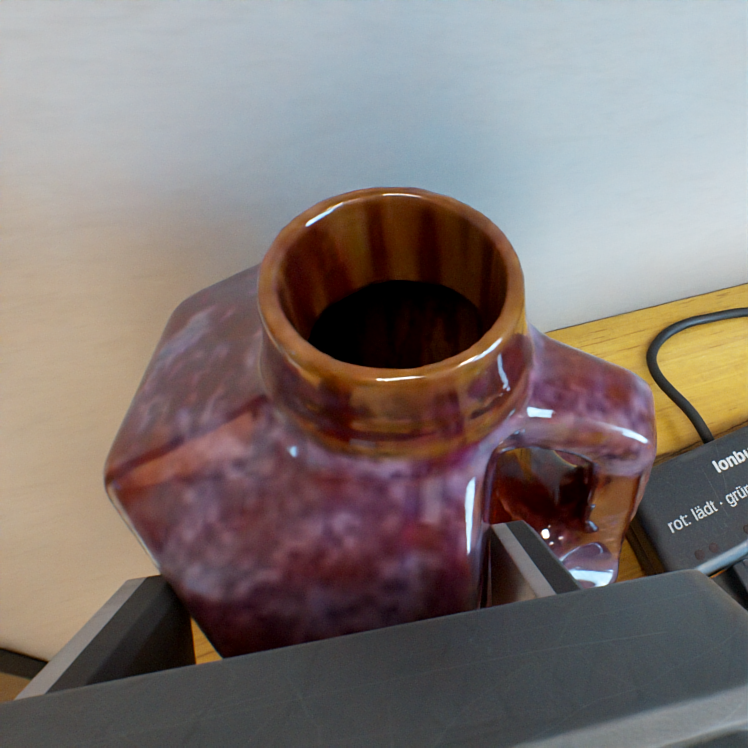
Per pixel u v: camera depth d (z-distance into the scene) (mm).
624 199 237
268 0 135
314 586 101
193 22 133
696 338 306
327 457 100
